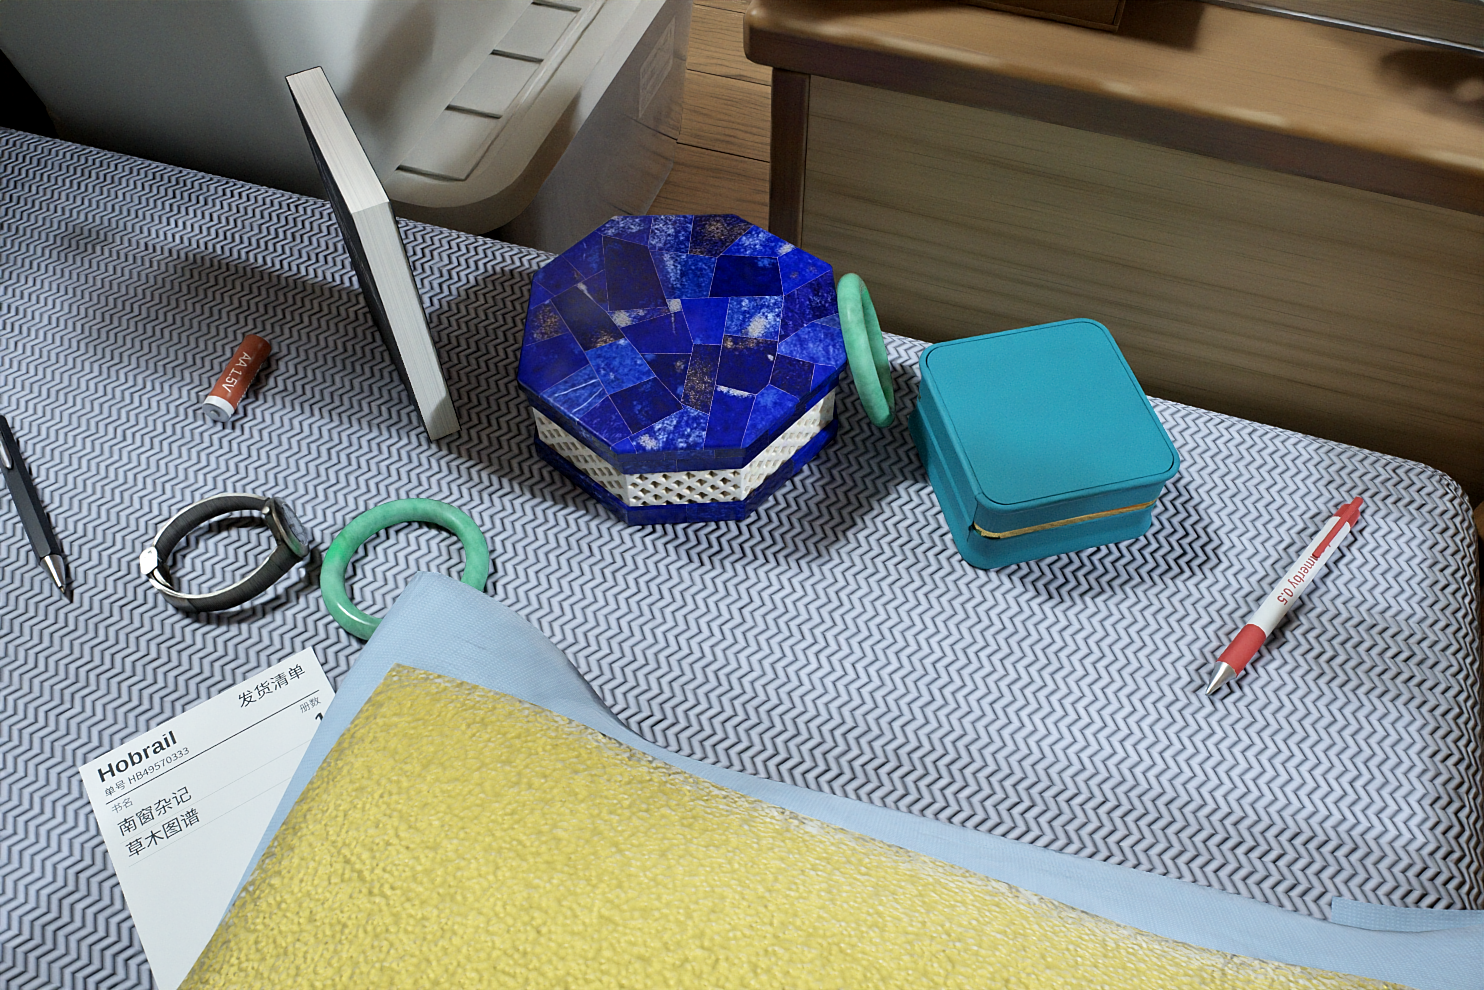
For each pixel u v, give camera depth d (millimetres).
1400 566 544
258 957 350
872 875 376
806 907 358
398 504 550
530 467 576
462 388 605
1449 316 551
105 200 690
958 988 337
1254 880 459
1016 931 362
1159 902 405
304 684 506
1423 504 564
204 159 756
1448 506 565
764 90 1314
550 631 524
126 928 448
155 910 450
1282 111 499
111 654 516
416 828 373
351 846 372
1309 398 620
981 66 523
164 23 643
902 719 499
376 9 682
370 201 468
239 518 559
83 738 493
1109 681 510
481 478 572
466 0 782
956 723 498
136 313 637
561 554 547
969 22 534
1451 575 542
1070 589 536
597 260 571
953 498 545
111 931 447
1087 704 504
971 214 596
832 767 487
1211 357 620
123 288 648
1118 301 610
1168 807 477
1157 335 620
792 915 354
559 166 903
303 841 378
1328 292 563
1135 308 610
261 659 515
